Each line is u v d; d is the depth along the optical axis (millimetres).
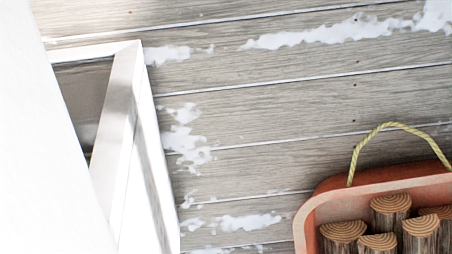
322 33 1126
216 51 1137
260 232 1393
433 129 1259
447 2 1104
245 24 1110
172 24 1107
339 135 1259
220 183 1311
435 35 1140
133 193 860
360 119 1236
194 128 1229
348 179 1202
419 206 1364
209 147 1256
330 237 1341
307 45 1139
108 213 714
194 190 1318
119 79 982
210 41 1125
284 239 1409
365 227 1355
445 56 1165
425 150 1288
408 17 1117
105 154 813
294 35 1126
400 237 1340
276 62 1155
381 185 1183
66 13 1082
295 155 1279
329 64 1163
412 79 1190
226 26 1110
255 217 1367
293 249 1429
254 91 1188
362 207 1358
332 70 1170
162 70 1153
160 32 1110
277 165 1291
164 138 1238
